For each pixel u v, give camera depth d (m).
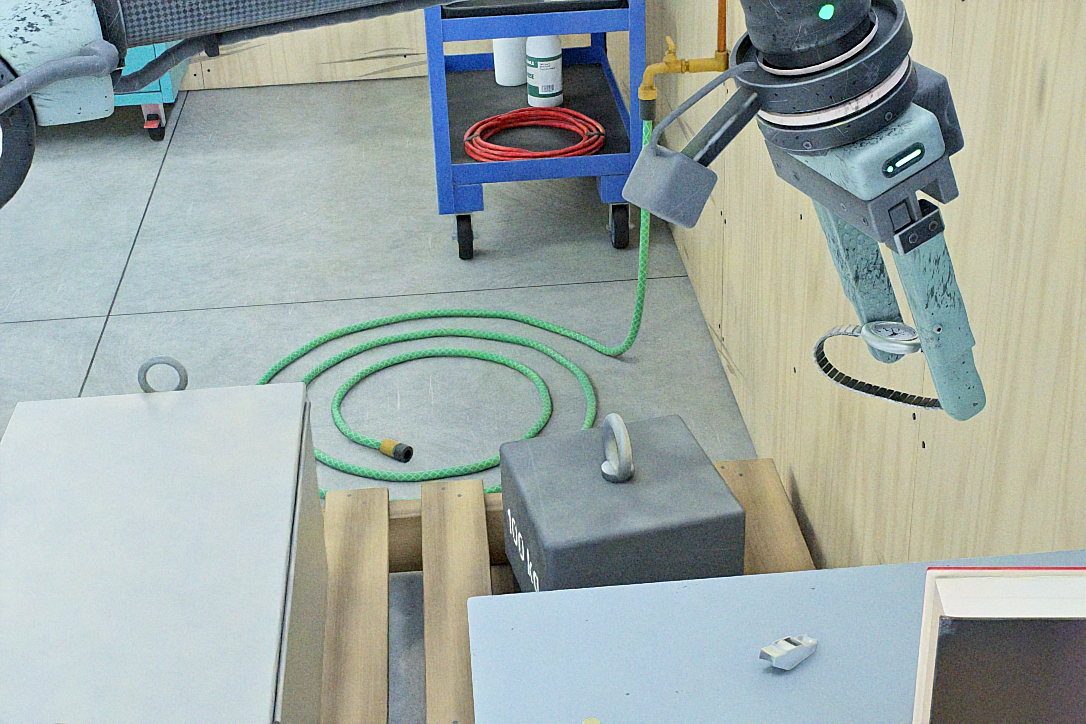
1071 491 1.368
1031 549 1.476
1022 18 1.404
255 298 3.473
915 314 0.657
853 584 0.986
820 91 0.593
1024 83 1.410
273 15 0.520
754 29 0.605
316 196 3.980
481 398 3.045
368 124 4.434
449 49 4.749
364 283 3.520
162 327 3.366
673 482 2.127
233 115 4.544
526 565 2.164
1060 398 1.378
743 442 2.867
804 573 0.998
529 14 3.317
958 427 1.666
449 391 3.074
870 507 2.054
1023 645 0.710
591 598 0.984
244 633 1.673
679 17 3.341
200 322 3.380
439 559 2.324
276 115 4.530
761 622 0.957
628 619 0.964
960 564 1.001
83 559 1.804
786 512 2.397
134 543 1.828
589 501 2.094
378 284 3.512
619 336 3.249
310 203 3.941
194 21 0.509
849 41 0.599
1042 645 0.710
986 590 0.727
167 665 1.631
